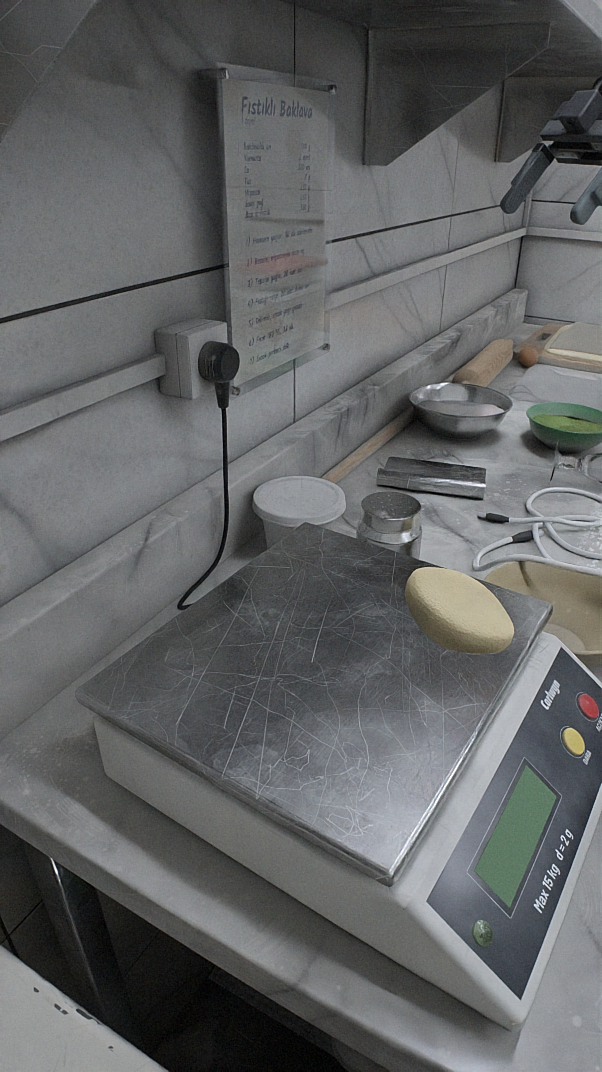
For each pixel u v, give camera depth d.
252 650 0.496
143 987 0.986
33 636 0.555
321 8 0.705
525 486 0.970
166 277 0.644
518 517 0.890
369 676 0.472
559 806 0.444
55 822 0.486
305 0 0.666
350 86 0.838
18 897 0.684
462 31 0.796
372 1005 0.380
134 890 0.445
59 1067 0.373
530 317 1.869
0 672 0.533
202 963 1.161
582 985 0.388
